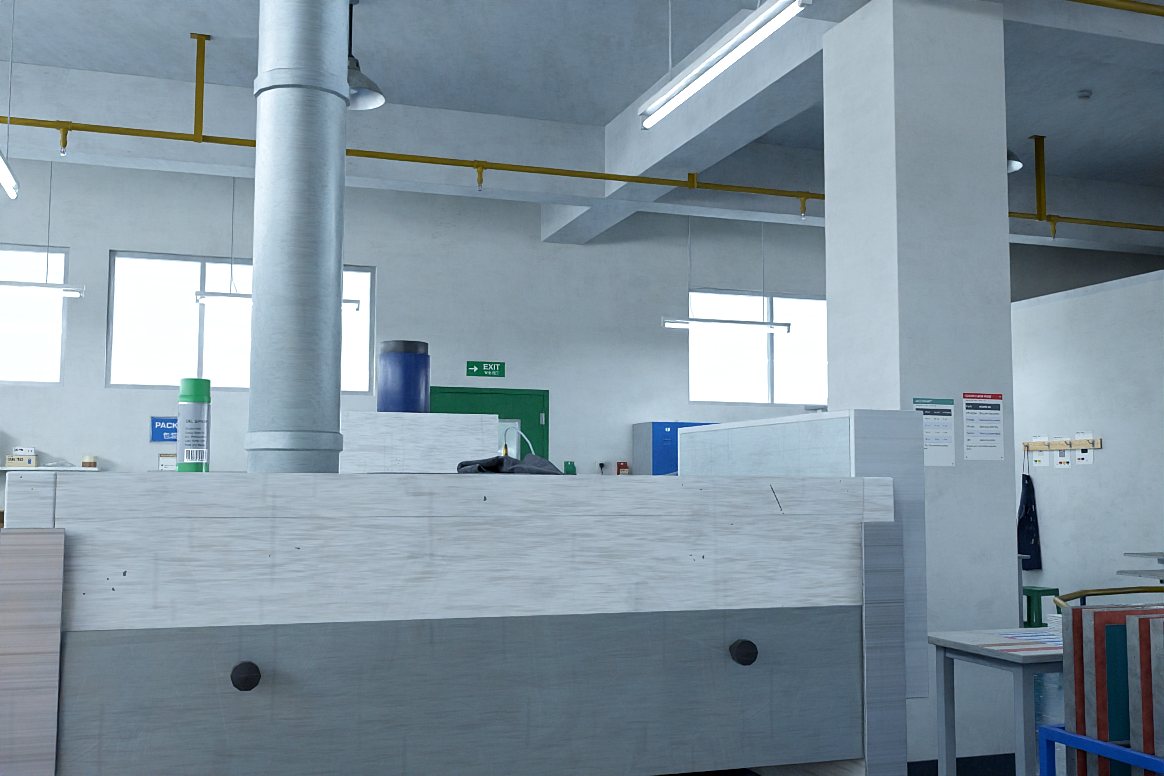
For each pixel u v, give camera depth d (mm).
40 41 7355
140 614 1254
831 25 5819
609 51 7484
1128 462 9816
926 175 5121
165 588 1264
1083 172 10327
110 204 9490
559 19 6972
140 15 6938
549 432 10544
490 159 8727
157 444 9466
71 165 9417
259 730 1275
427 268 10297
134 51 7519
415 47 7430
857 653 1520
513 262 10558
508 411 10436
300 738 1289
